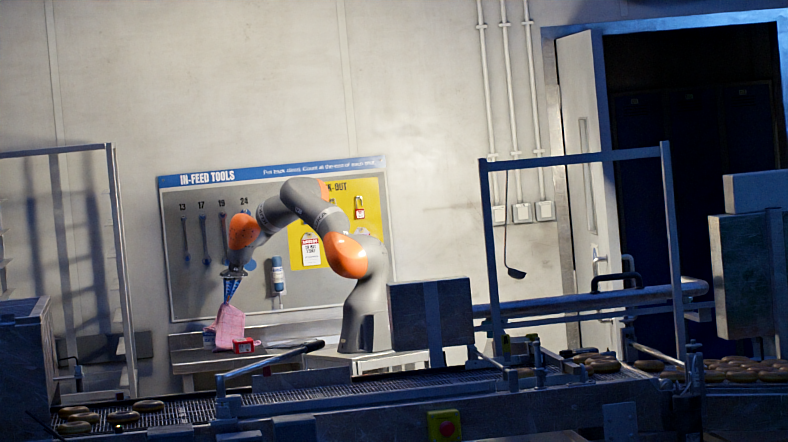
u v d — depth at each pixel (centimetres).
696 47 1156.2
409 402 541.5
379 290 797.5
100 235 868.9
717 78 1158.5
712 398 547.9
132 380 797.0
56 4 862.5
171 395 596.1
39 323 527.1
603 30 892.1
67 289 859.6
